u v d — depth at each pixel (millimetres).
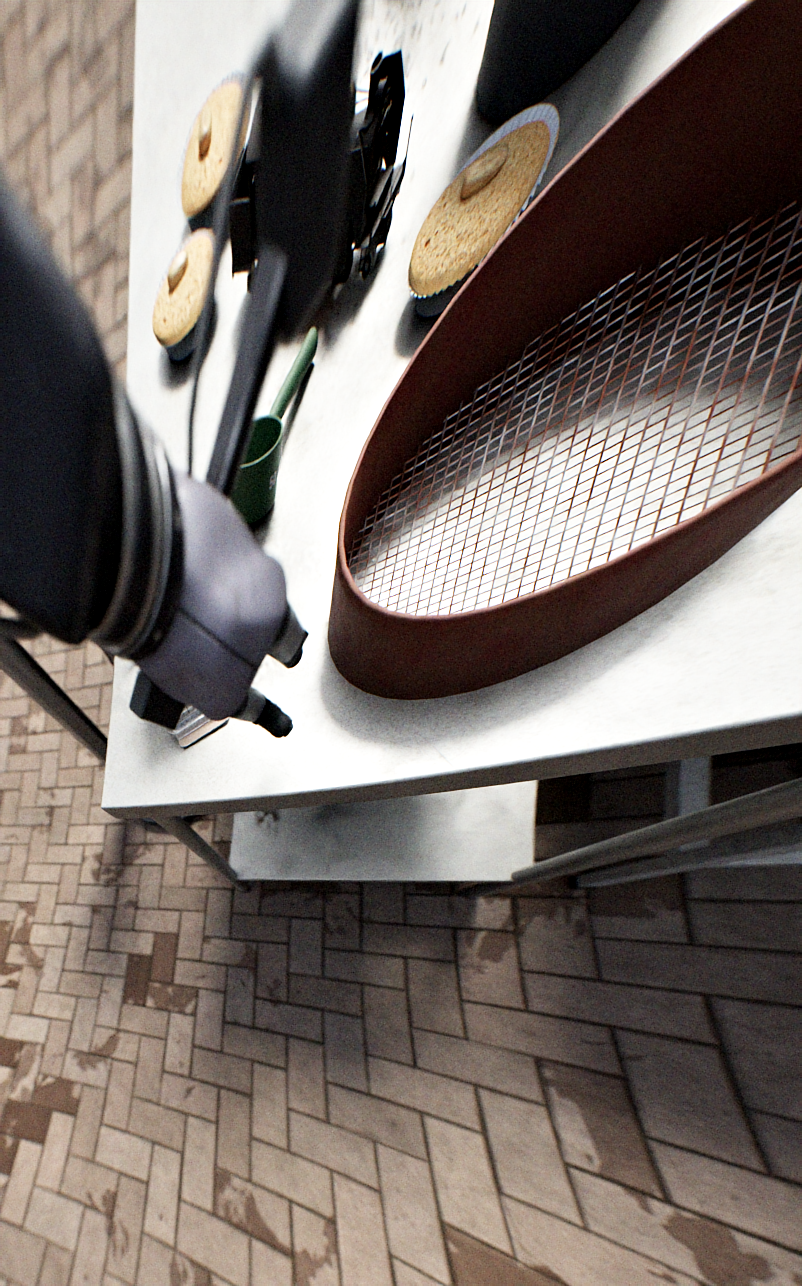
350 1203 978
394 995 1005
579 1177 870
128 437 127
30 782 1714
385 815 879
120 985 1327
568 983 911
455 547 340
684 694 273
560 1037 901
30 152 2092
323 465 399
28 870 1618
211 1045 1158
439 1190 929
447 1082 945
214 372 463
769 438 292
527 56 374
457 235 365
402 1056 979
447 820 834
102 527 127
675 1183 839
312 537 390
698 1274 826
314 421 410
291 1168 1030
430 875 822
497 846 795
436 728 314
